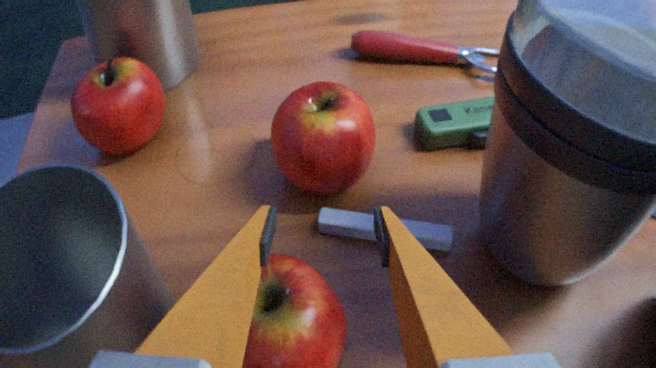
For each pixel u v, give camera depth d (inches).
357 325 10.73
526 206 8.79
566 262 9.30
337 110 11.41
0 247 7.96
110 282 6.41
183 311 3.97
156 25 13.83
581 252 8.89
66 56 17.26
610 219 7.93
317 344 8.29
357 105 11.72
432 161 13.67
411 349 4.34
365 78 15.89
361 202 12.80
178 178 13.32
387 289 11.27
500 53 8.29
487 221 10.49
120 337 6.92
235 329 4.24
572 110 6.74
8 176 63.47
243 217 12.52
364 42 15.89
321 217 11.93
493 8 18.87
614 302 10.86
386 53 16.00
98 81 12.59
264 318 8.37
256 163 13.64
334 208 12.69
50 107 15.38
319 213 12.59
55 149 14.10
